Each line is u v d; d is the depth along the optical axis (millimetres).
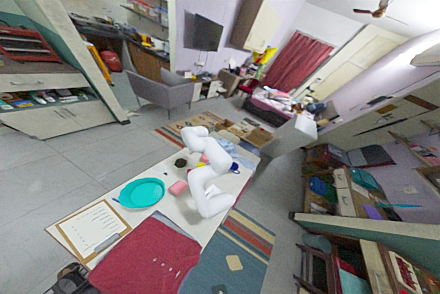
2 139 1136
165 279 412
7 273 698
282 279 1065
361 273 938
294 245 1291
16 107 963
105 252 453
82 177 1125
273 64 4629
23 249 768
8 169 1005
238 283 960
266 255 1148
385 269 768
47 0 664
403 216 1158
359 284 863
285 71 4610
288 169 2139
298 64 4299
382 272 775
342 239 1120
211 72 2560
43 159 1127
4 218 828
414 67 1798
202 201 403
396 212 1214
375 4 2303
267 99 3173
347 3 2633
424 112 1475
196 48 1868
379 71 2674
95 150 1331
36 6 680
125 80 2488
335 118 2383
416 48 2238
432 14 1970
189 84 1822
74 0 1802
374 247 884
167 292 394
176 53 1809
